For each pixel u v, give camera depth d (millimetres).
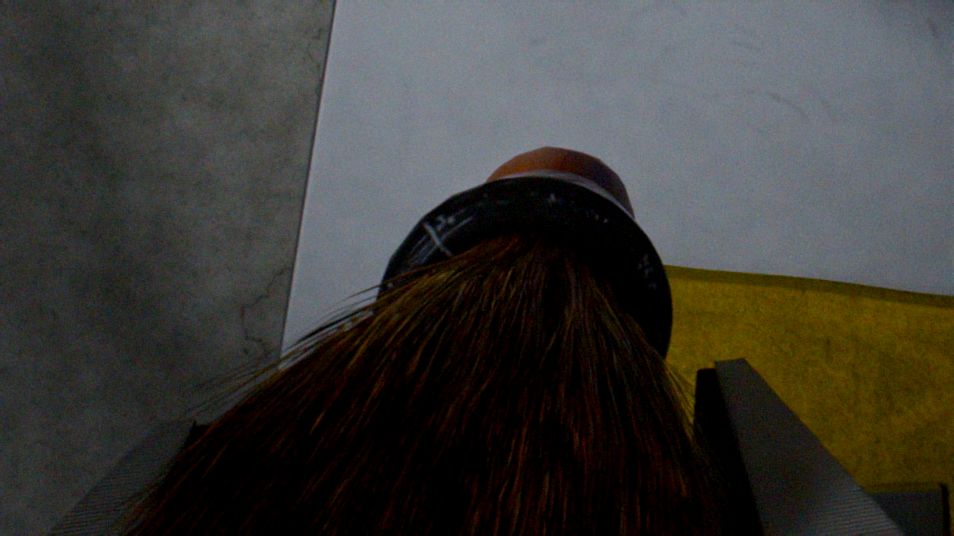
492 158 474
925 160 478
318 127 472
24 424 1390
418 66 469
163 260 1371
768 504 78
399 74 469
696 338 480
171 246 1370
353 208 475
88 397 1388
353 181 474
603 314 88
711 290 477
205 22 1341
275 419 61
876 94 475
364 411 61
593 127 474
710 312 478
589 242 113
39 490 1399
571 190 113
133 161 1357
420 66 469
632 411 64
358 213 475
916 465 489
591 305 89
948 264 483
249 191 1364
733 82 473
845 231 481
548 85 471
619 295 115
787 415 88
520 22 468
